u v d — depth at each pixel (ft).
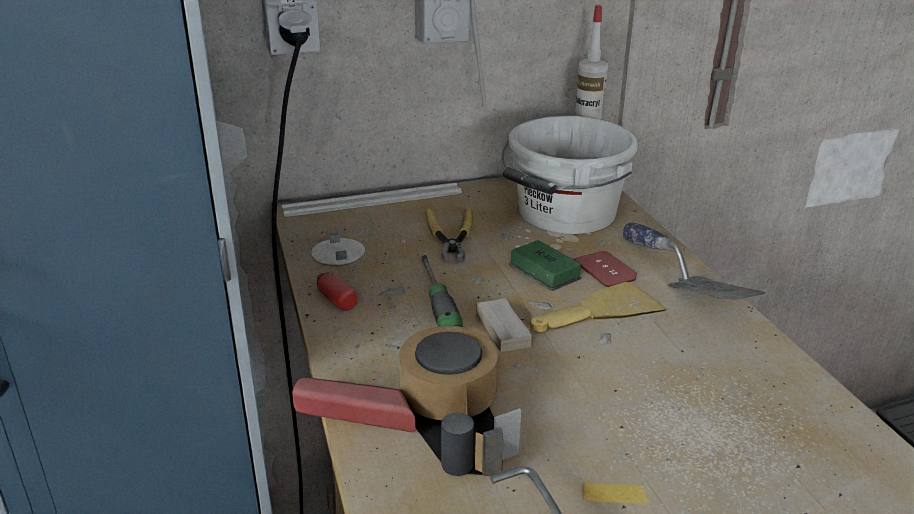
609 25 4.757
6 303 2.740
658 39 4.834
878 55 5.366
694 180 5.401
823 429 2.998
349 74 4.439
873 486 2.752
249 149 4.470
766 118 5.337
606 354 3.388
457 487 2.734
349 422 3.012
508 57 4.665
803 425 3.016
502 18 4.546
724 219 5.634
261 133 4.448
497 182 4.873
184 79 2.571
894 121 5.673
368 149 4.676
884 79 5.474
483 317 3.551
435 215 4.487
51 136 2.534
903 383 7.102
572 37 4.724
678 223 5.531
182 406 3.132
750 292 3.512
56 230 2.675
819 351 6.576
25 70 2.426
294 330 5.094
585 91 4.636
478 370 2.978
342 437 2.942
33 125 2.504
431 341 3.099
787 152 5.522
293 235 4.273
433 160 4.829
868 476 2.793
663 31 4.819
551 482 2.757
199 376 3.092
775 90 5.254
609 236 4.290
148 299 2.884
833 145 5.598
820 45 5.194
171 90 2.575
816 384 3.226
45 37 2.401
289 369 4.907
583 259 4.050
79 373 2.939
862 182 5.836
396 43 4.436
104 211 2.692
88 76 2.485
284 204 4.540
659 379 3.240
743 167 5.471
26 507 3.138
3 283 2.705
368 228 4.348
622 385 3.212
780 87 5.255
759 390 3.191
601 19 4.496
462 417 2.734
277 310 4.992
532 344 3.446
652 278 3.922
